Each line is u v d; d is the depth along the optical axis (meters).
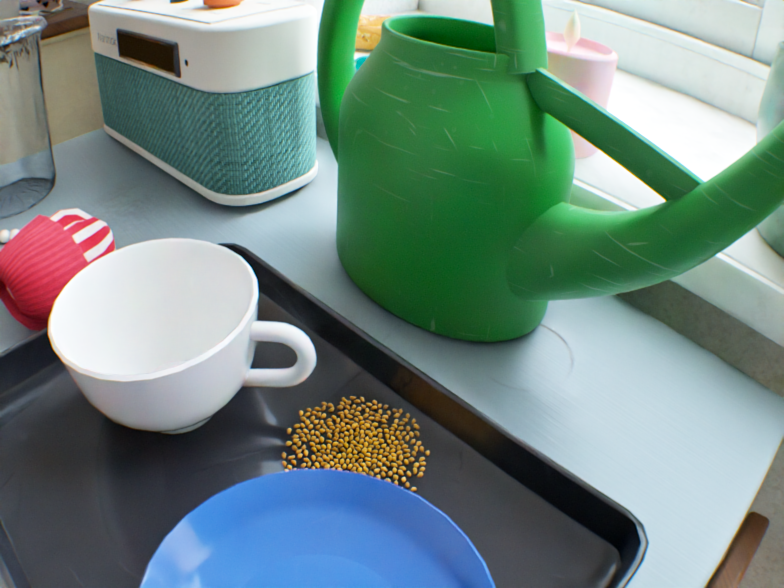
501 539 0.212
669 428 0.265
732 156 0.426
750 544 0.270
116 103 0.461
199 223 0.391
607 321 0.328
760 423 0.266
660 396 0.282
